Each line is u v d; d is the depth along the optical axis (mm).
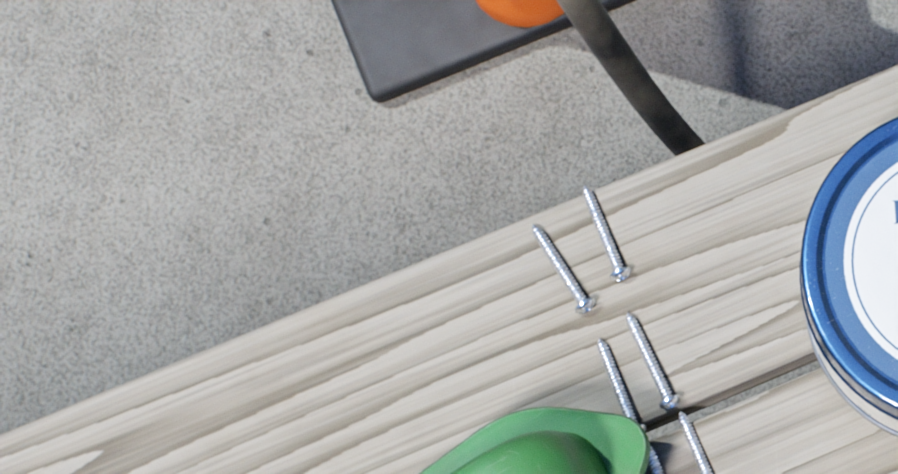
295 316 745
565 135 1597
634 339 741
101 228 1580
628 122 1600
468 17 1594
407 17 1594
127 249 1576
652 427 751
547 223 753
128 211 1583
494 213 1584
